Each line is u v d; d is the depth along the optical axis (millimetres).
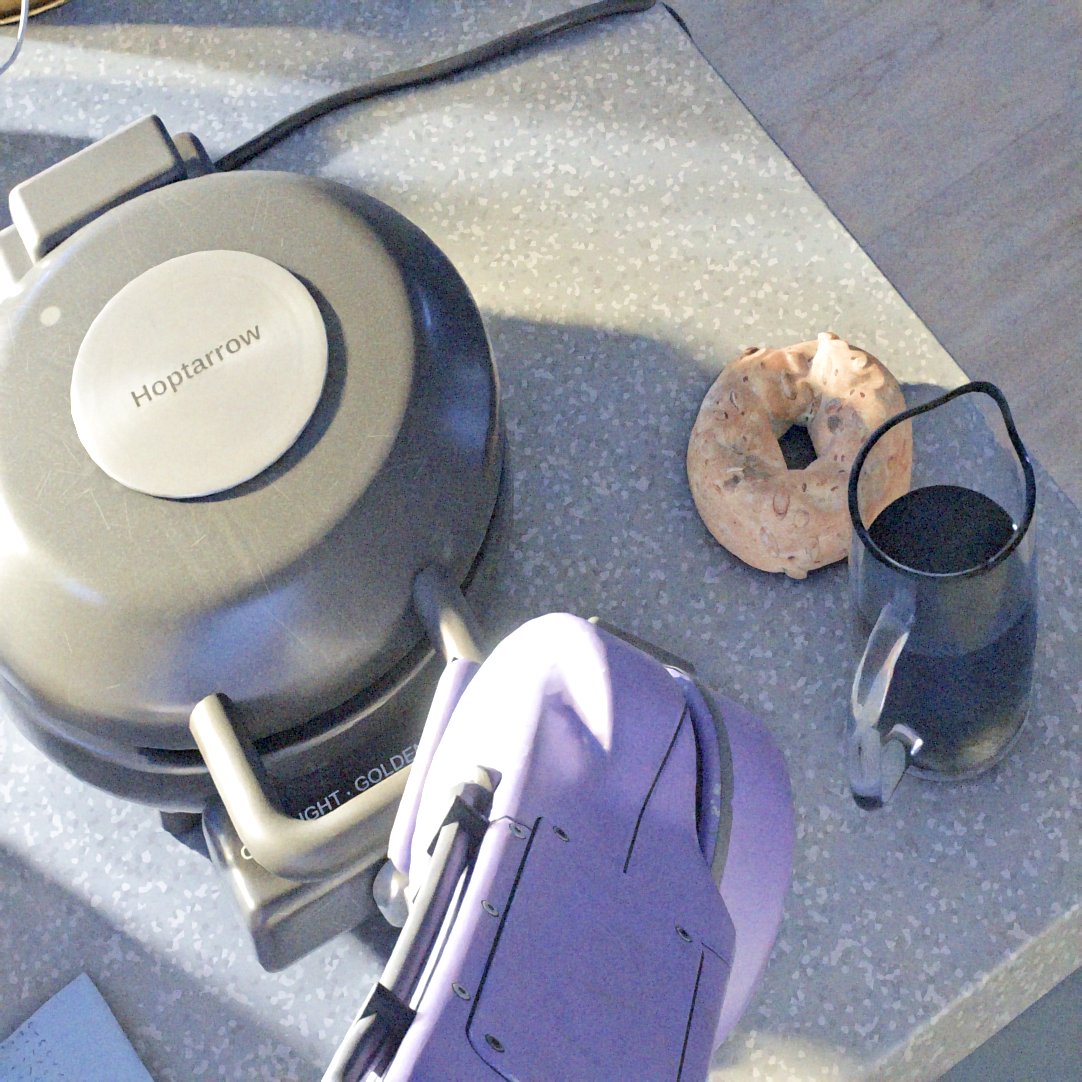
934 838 1187
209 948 1199
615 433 1305
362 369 1183
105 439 1176
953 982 1154
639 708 709
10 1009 1195
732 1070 1146
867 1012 1152
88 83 1448
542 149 1393
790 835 726
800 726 1220
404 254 1218
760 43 2709
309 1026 1176
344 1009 1179
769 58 2699
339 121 1417
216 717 1132
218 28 1457
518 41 1422
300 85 1431
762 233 1353
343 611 1146
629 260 1354
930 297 2541
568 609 1262
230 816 1121
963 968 1157
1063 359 2492
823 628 1243
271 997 1185
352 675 1151
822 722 1220
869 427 1251
